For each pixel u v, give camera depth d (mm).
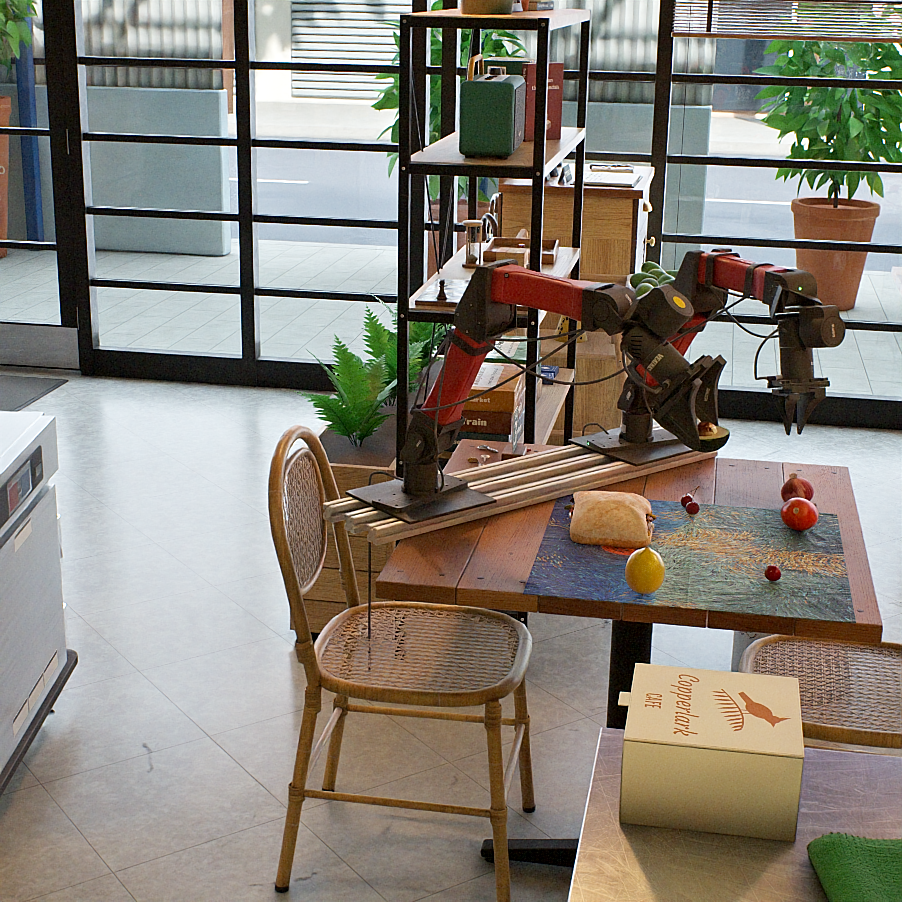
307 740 2787
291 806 2827
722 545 2601
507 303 2477
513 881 2927
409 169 3484
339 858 2993
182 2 8916
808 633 2318
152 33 8974
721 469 3009
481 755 3399
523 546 2584
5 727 3040
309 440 2911
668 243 8728
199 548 4582
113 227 9324
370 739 3461
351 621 3006
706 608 2340
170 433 5710
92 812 3138
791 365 2578
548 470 2887
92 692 3658
